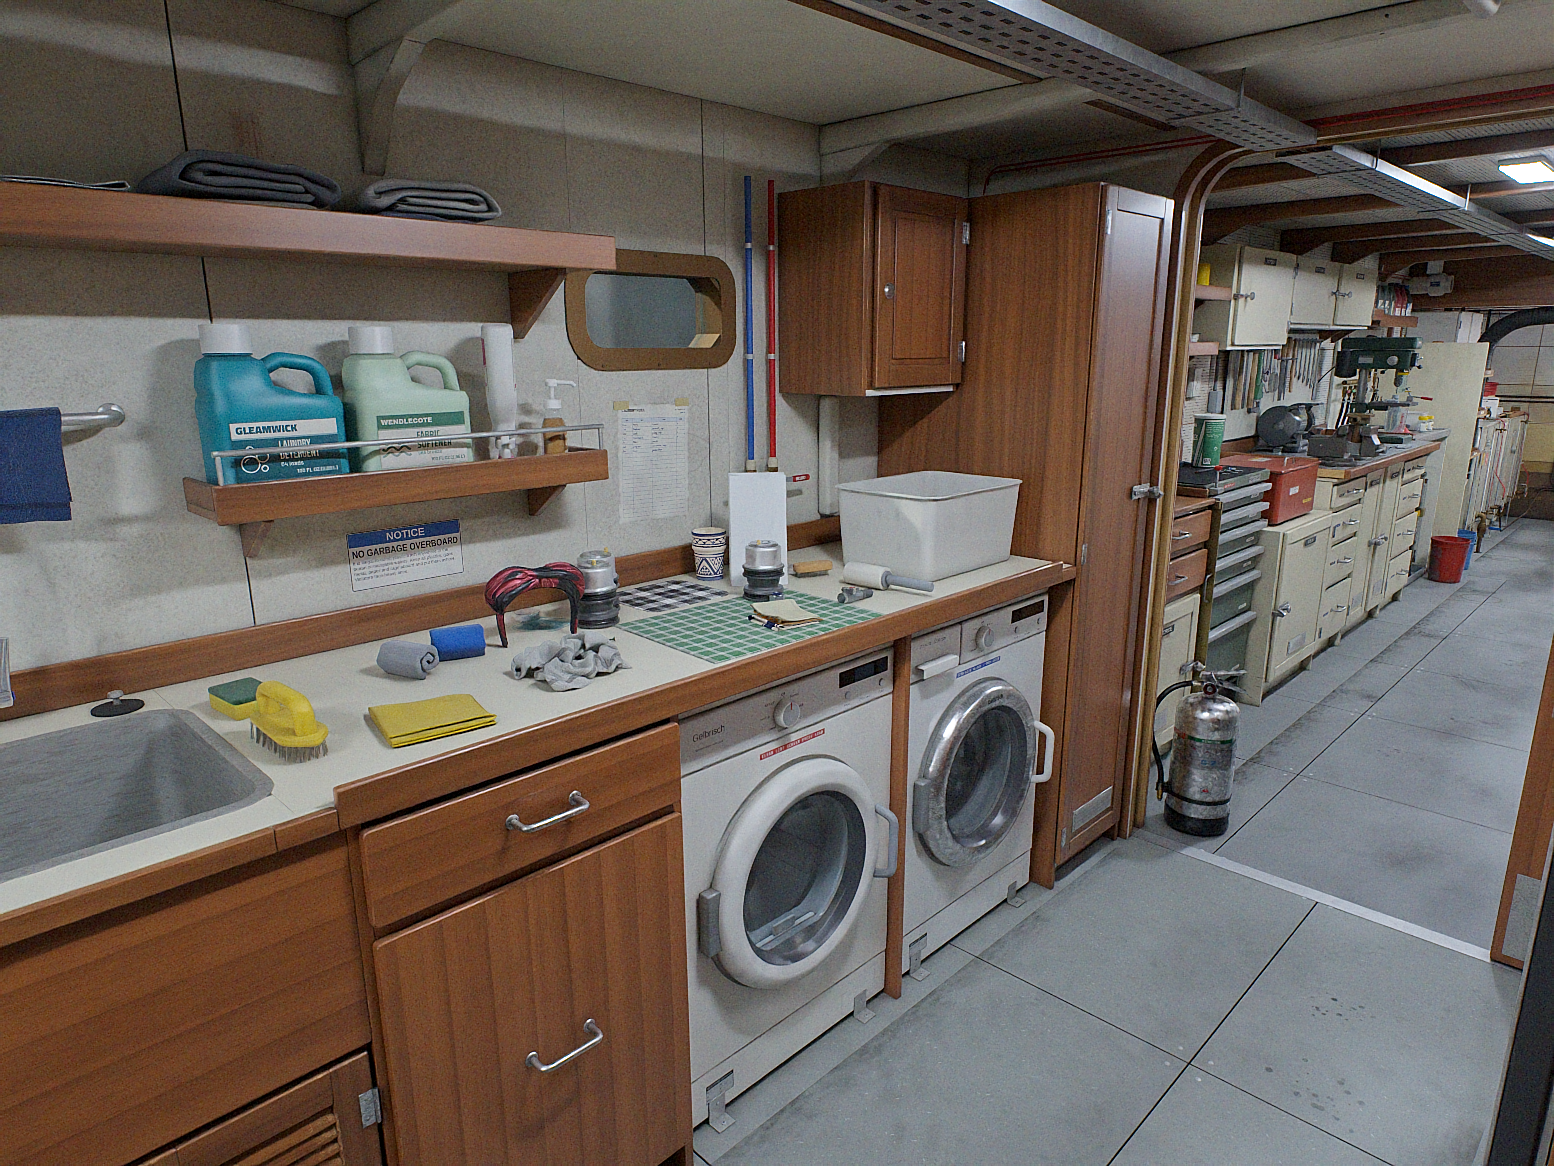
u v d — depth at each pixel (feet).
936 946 7.648
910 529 7.187
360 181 5.418
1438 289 20.232
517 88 5.977
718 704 5.440
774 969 5.985
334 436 5.137
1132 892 8.539
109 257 4.665
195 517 5.115
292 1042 3.835
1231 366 14.501
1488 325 25.184
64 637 4.794
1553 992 4.000
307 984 3.839
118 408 4.782
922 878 7.314
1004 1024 6.892
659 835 4.989
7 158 4.340
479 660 5.516
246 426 4.822
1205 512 10.581
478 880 4.256
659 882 5.046
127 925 3.342
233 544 5.268
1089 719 8.464
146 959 3.404
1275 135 6.985
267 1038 3.761
